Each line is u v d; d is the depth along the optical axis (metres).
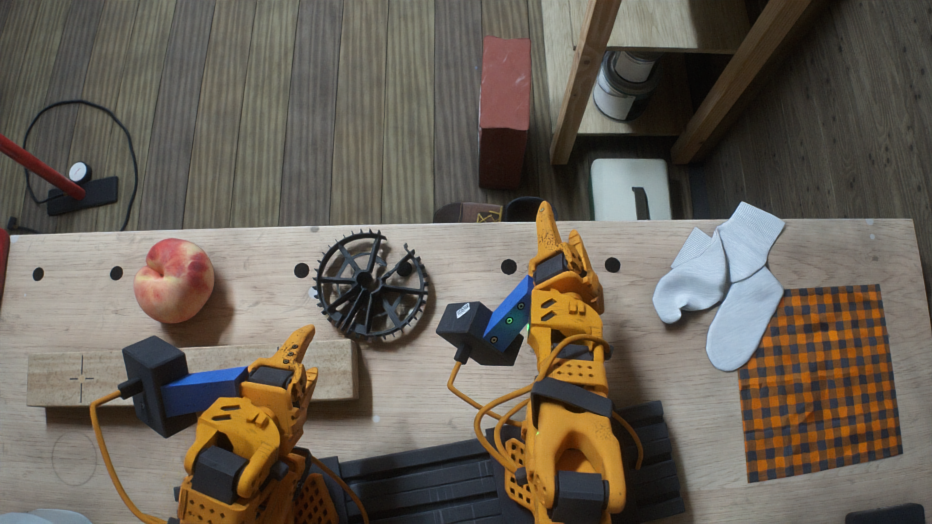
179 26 1.834
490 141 1.399
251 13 1.840
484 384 0.687
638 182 1.512
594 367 0.489
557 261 0.557
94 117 1.757
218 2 1.855
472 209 1.553
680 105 1.635
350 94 1.760
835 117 1.017
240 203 1.677
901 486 0.647
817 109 1.077
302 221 1.662
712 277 0.697
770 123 1.275
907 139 0.820
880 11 0.853
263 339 0.701
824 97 1.049
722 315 0.701
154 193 1.689
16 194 1.695
